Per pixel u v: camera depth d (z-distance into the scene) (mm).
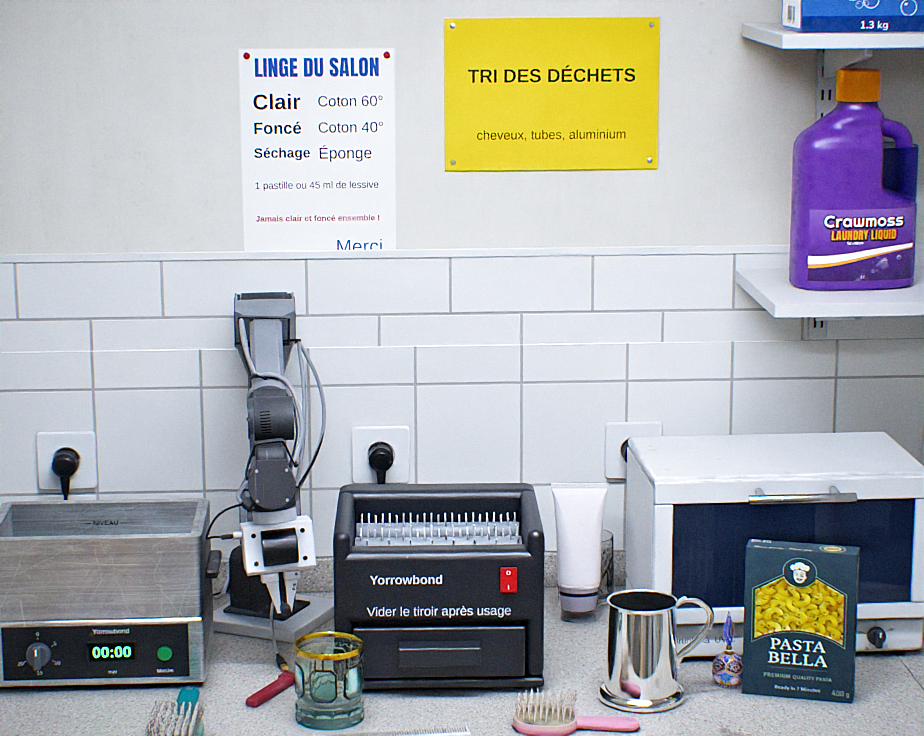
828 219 2729
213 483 2954
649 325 2946
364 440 2945
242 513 2807
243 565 2838
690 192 2913
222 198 2875
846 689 2558
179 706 2522
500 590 2559
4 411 2914
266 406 2597
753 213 2924
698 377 2964
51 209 2864
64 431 2925
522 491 2738
